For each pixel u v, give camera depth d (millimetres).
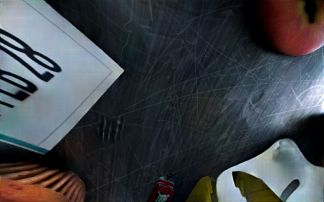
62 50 84
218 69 139
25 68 84
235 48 134
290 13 89
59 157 119
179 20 105
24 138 99
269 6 87
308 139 230
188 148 171
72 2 86
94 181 142
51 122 98
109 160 139
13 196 91
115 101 116
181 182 189
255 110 177
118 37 97
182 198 202
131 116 129
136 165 155
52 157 117
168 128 151
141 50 106
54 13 80
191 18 107
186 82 135
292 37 102
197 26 112
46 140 102
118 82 110
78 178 131
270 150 199
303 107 198
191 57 124
